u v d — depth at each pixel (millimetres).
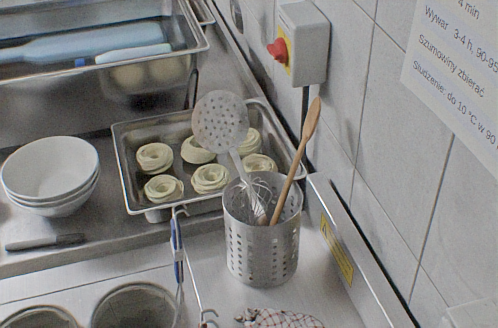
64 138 1107
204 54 1514
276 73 1223
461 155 616
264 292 940
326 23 876
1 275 1010
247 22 1370
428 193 700
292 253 920
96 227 1058
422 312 781
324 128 1006
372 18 750
